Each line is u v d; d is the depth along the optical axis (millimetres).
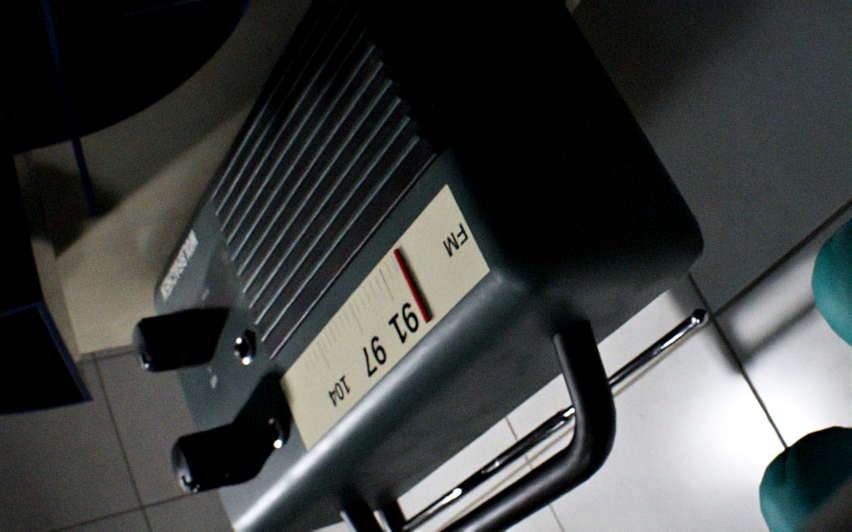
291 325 332
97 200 366
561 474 301
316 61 311
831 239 118
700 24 433
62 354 209
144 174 369
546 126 290
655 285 304
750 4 409
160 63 289
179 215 409
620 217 285
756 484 443
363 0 292
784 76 401
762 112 413
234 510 384
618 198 290
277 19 330
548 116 294
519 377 327
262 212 340
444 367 283
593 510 544
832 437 115
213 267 378
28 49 271
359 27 293
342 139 302
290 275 328
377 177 290
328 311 317
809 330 408
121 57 293
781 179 410
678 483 485
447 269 270
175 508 1005
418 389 292
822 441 115
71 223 370
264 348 351
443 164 270
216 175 375
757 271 427
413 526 426
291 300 328
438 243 272
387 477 376
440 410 316
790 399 421
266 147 338
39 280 187
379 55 286
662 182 312
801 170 401
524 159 272
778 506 113
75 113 283
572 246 264
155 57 291
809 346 409
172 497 1011
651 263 290
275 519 367
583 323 299
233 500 383
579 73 322
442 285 272
